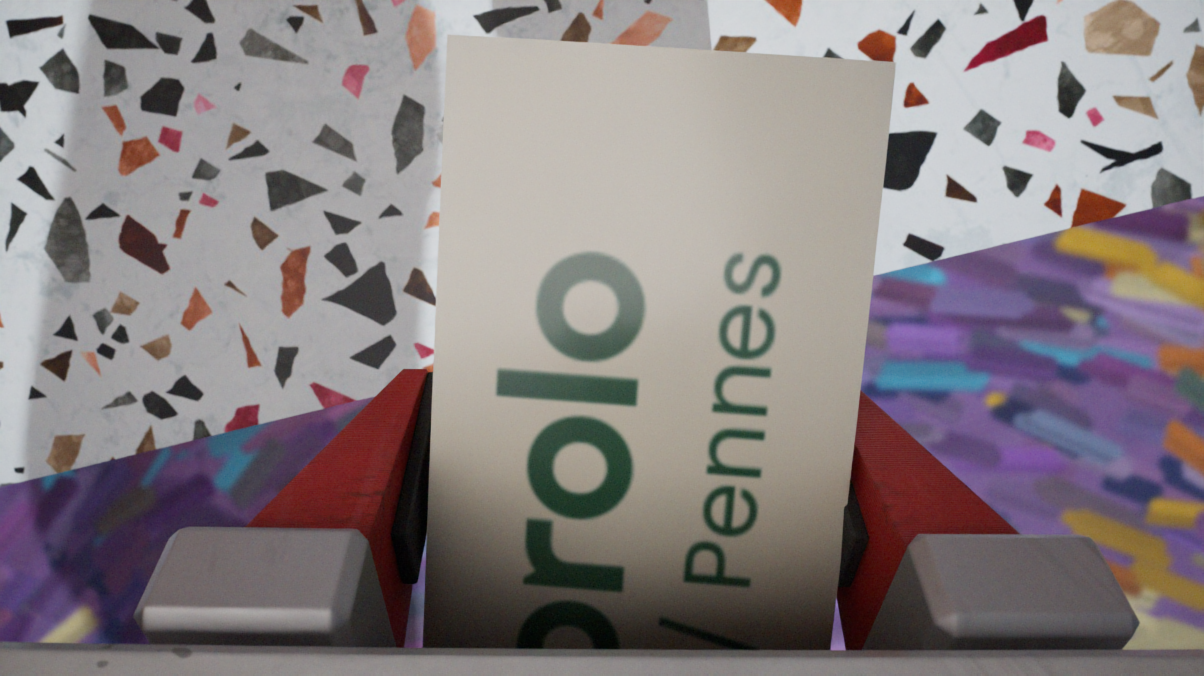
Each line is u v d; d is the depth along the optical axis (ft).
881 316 0.984
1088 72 0.936
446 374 0.340
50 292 1.025
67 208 1.011
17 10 0.986
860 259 0.327
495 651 0.223
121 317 1.024
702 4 0.948
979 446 0.997
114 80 0.991
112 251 1.015
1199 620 1.008
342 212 0.996
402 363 1.013
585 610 0.352
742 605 0.348
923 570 0.272
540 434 0.342
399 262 0.999
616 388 0.338
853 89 0.318
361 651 0.221
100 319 1.026
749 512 0.343
